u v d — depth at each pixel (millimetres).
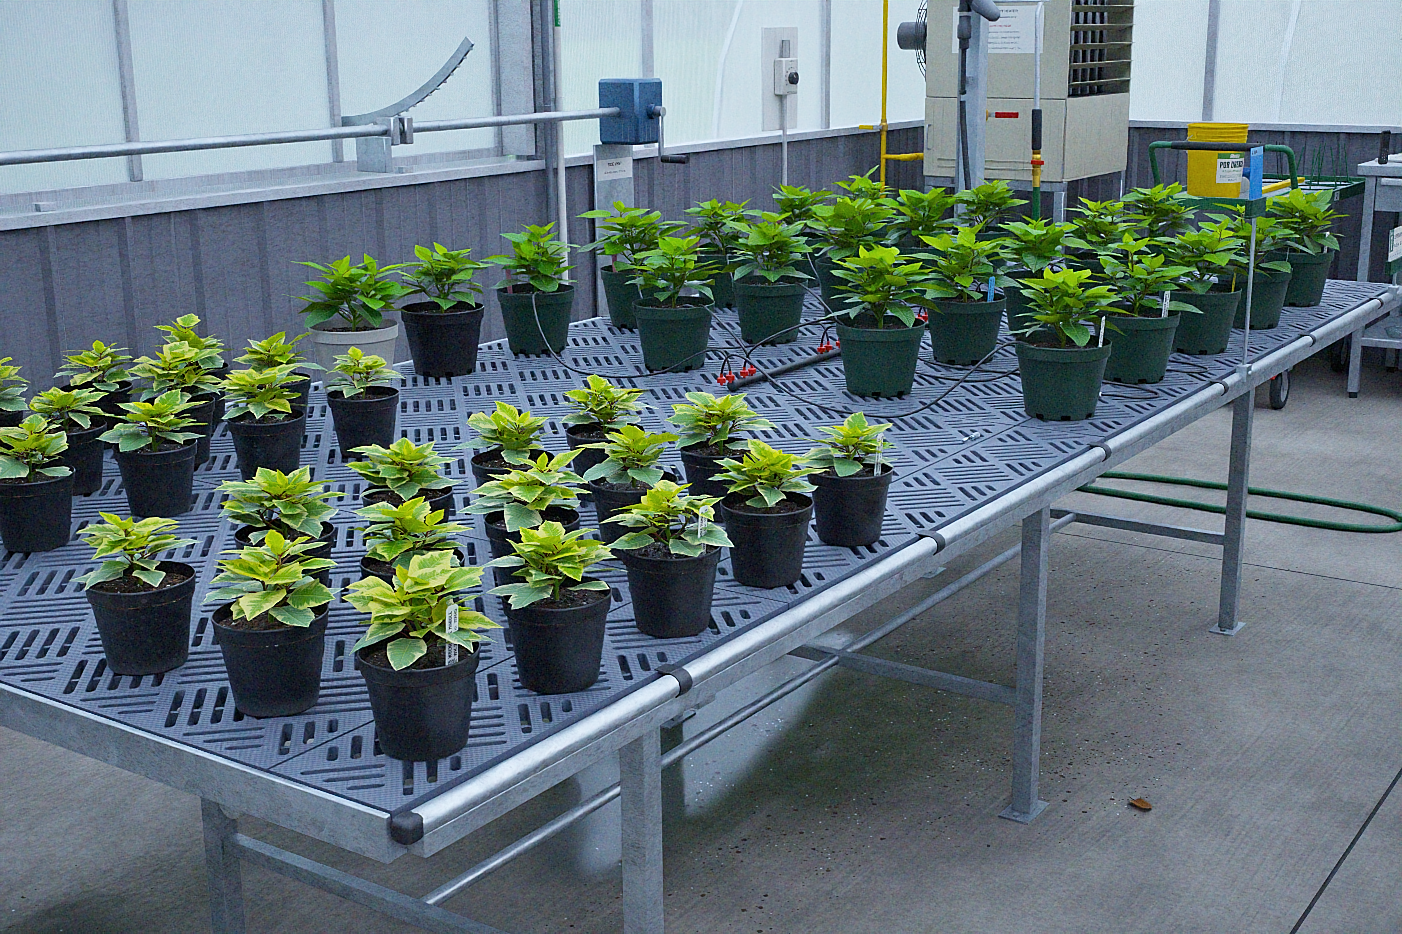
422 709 1570
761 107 6722
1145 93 7651
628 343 3695
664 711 1791
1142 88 7654
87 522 2392
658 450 2199
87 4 4322
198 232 4554
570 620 1717
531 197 5658
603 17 5918
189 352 2675
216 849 2613
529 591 1728
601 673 1814
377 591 1566
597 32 5902
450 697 1578
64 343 4258
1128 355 3199
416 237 5261
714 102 6543
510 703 1729
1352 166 7192
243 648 1668
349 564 2183
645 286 3464
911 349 3109
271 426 2527
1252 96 7391
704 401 2373
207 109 4673
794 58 6775
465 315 3309
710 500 1927
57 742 1749
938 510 2400
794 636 1999
